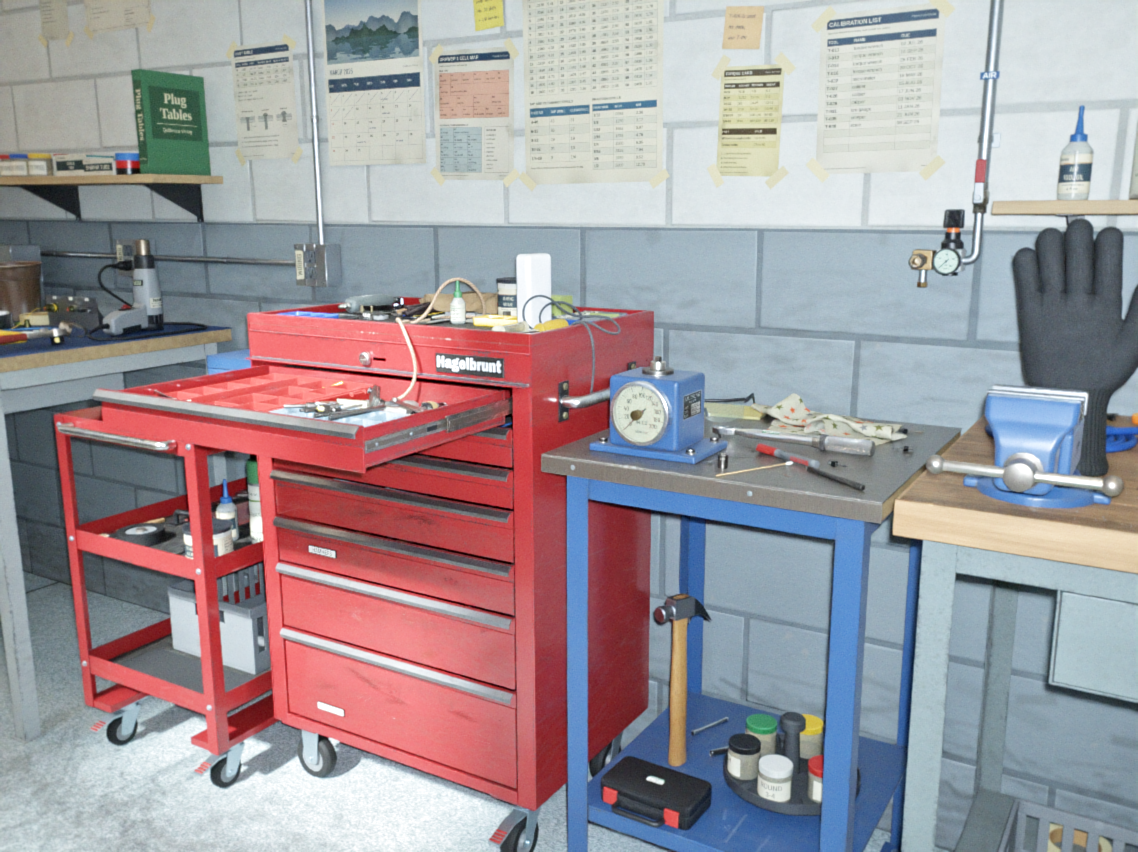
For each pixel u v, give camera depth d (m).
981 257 1.801
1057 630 1.219
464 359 1.799
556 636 1.903
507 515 1.806
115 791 2.244
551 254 2.250
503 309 2.145
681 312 2.114
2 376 2.310
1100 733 1.843
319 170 2.531
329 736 2.165
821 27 1.866
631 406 1.645
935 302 1.852
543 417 1.782
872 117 1.849
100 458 3.236
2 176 3.007
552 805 2.183
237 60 2.623
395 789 2.245
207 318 2.864
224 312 2.824
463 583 1.902
